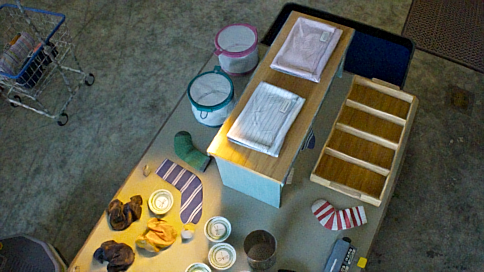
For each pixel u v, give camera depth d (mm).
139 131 2725
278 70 1434
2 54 2548
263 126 1292
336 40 1452
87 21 3386
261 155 1270
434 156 2412
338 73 1729
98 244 1446
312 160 1549
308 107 1346
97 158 2644
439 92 2658
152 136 2694
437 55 2824
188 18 3261
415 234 2170
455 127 2502
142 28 3256
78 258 1422
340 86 1719
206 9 3298
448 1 3127
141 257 1408
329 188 1481
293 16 1578
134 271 1382
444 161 2386
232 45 1881
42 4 3610
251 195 1483
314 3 3222
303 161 1551
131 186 1563
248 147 1285
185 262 1386
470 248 2076
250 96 1392
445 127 2510
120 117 2802
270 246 1389
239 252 1388
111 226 1481
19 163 2681
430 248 2114
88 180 2562
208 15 3257
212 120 1632
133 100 2870
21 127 2848
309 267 1335
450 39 2888
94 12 3439
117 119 2796
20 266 2013
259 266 1281
